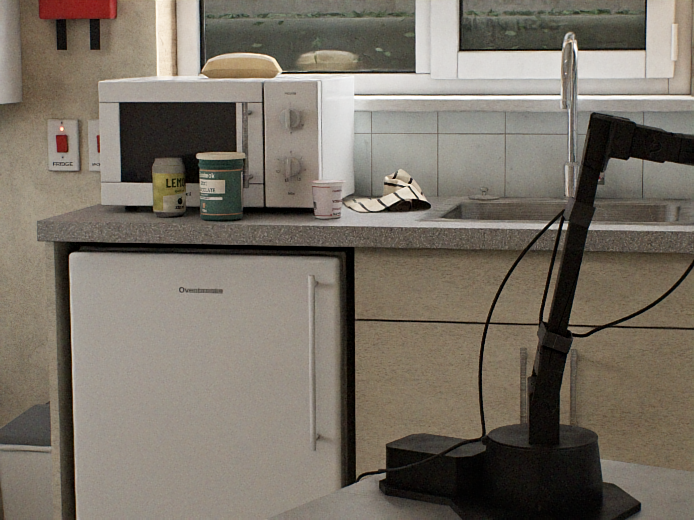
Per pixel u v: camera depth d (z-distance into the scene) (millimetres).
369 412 3284
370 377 3275
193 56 4021
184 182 3387
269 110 3389
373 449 3292
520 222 3229
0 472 3760
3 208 4014
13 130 3984
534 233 3134
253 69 3560
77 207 3975
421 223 3239
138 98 3443
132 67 3905
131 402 3371
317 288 3263
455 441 2004
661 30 3767
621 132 1814
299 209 3524
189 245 3421
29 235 4009
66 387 3457
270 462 3326
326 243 3219
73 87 3940
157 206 3378
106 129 3465
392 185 3589
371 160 3813
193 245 3421
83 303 3367
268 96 3386
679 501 1937
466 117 3757
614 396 3181
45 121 3965
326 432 3295
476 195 3698
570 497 1860
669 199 3651
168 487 3378
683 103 3613
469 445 1984
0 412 4081
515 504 1868
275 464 3325
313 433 3255
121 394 3374
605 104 3647
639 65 3787
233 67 3565
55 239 3332
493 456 1887
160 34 3912
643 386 3167
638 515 1881
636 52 3785
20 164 3991
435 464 1946
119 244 3447
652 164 3685
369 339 3266
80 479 3415
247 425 3327
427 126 3777
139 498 3393
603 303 3164
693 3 3627
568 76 3434
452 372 3240
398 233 3188
